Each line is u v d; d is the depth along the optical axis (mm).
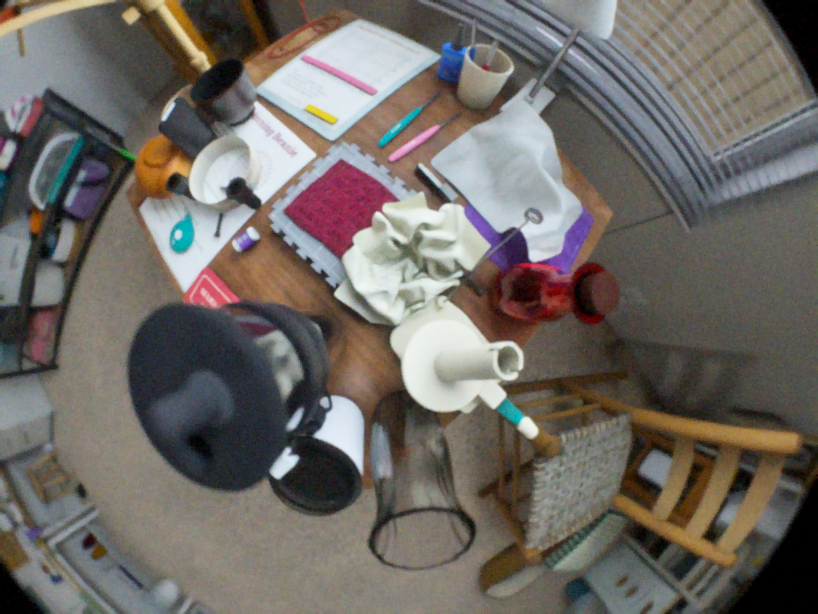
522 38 276
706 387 449
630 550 600
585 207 329
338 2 420
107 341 837
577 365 826
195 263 326
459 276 324
